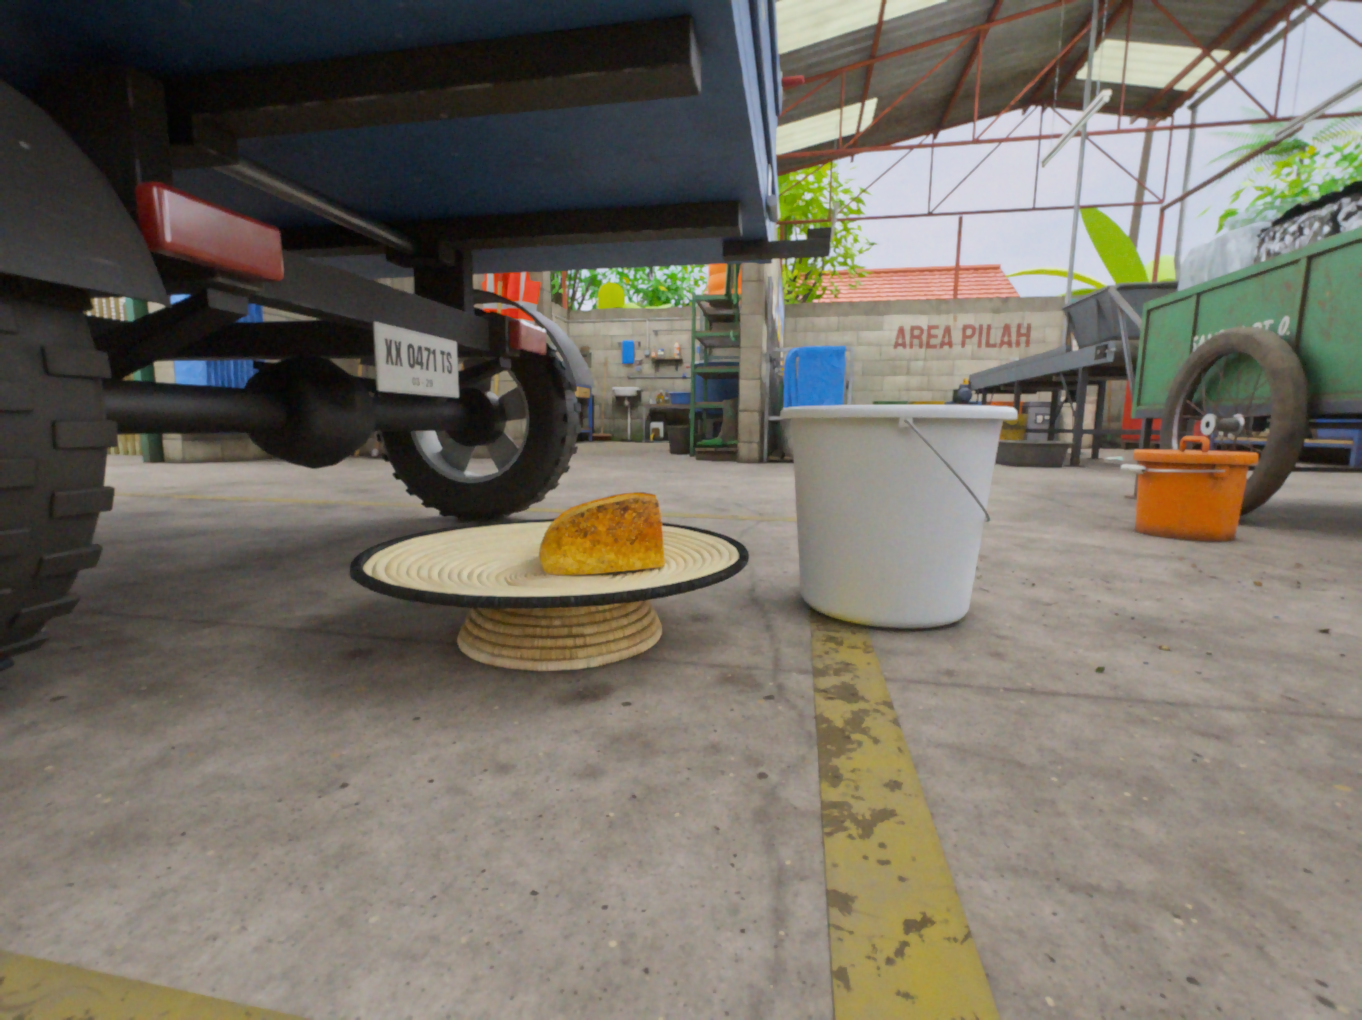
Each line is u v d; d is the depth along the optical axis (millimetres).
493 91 651
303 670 628
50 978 278
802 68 6469
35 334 456
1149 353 2235
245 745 482
